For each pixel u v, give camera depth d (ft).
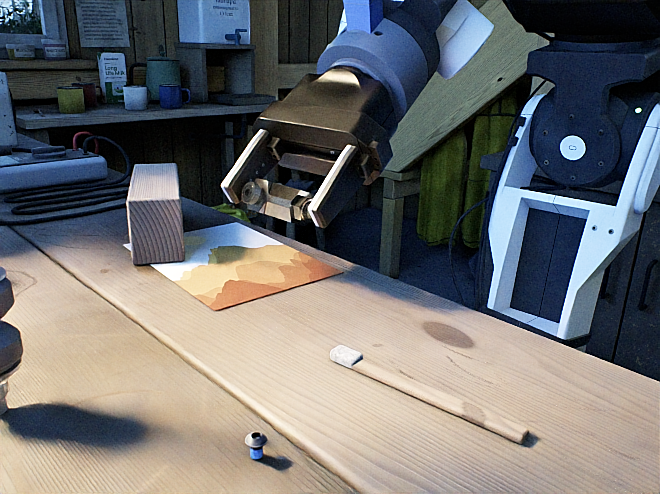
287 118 1.456
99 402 1.019
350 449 0.919
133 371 1.117
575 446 0.940
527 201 2.352
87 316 1.331
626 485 0.859
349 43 1.493
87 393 1.044
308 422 0.981
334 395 1.058
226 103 7.612
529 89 9.261
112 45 7.934
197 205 2.248
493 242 2.377
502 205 2.368
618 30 2.028
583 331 2.399
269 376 1.113
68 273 1.574
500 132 7.167
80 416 0.980
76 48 7.643
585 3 1.975
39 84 7.030
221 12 7.730
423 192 8.262
